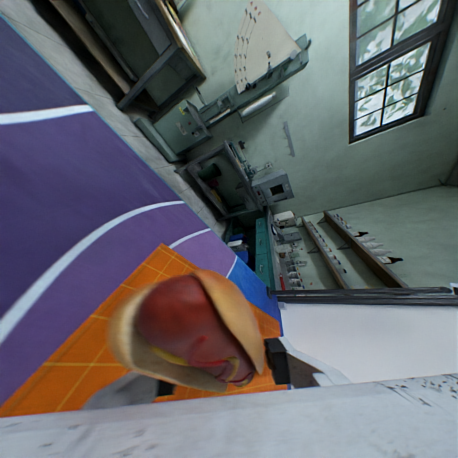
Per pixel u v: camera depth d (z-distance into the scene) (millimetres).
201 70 1299
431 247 1292
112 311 154
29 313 110
